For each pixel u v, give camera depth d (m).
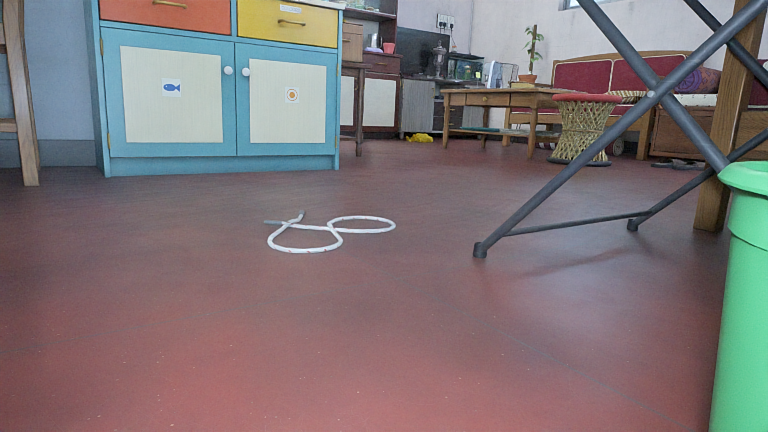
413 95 4.730
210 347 0.507
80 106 1.802
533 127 3.000
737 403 0.222
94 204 1.177
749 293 0.214
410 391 0.443
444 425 0.396
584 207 1.431
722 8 3.471
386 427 0.391
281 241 0.923
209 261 0.786
